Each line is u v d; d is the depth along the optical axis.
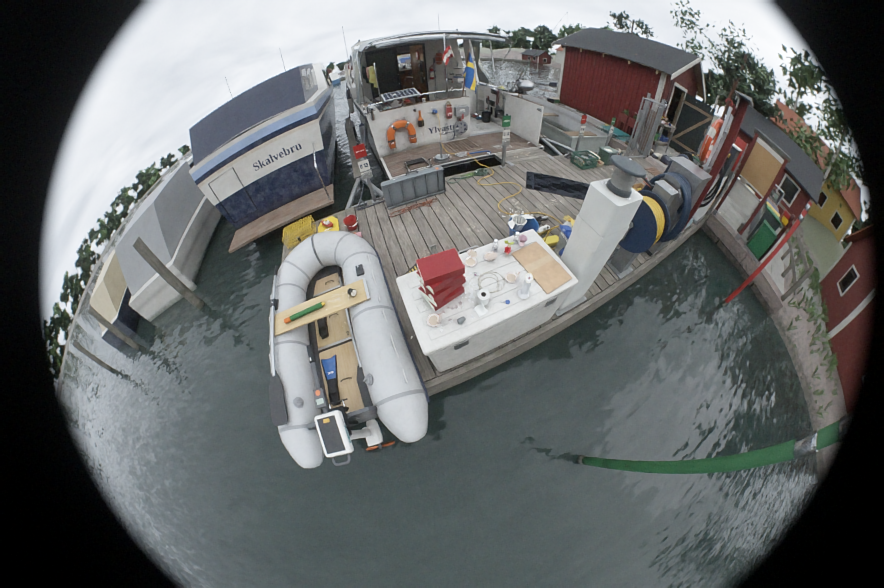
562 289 1.300
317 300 1.539
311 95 2.634
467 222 2.488
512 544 1.024
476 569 0.878
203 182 1.969
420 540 1.075
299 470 1.363
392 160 3.522
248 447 1.384
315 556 0.799
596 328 2.167
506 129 2.741
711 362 1.688
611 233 1.136
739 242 2.324
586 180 3.053
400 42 2.324
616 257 1.995
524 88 3.235
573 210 2.603
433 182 2.694
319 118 2.504
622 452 1.394
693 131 3.821
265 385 1.839
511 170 3.165
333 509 1.180
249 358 2.005
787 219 1.167
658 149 4.490
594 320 2.222
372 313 1.498
